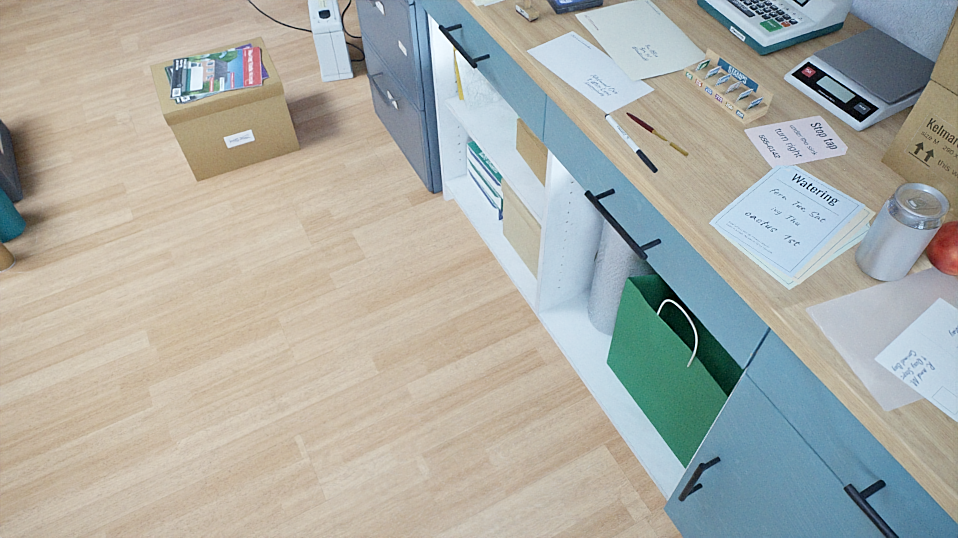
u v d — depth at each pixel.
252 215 2.163
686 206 0.983
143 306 1.950
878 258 0.864
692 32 1.254
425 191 2.214
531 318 1.896
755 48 1.199
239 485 1.617
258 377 1.798
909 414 0.775
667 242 1.058
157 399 1.764
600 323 1.742
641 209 1.090
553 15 1.299
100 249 2.088
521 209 1.755
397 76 2.007
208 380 1.795
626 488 1.593
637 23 1.269
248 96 2.111
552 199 1.461
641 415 1.612
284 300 1.953
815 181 1.005
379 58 2.108
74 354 1.854
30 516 1.581
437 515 1.563
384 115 2.335
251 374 1.804
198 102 2.066
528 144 1.652
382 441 1.679
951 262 0.863
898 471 0.798
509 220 1.881
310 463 1.647
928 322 0.848
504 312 1.911
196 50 2.736
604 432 1.681
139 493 1.610
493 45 1.356
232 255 2.062
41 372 1.821
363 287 1.976
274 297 1.960
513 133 1.781
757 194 0.991
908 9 1.200
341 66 2.545
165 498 1.601
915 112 0.951
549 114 1.252
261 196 2.215
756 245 0.931
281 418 1.723
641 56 1.204
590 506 1.569
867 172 1.018
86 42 2.788
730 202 0.986
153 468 1.648
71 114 2.499
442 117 1.920
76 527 1.563
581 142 1.183
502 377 1.783
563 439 1.672
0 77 2.650
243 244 2.088
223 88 2.094
